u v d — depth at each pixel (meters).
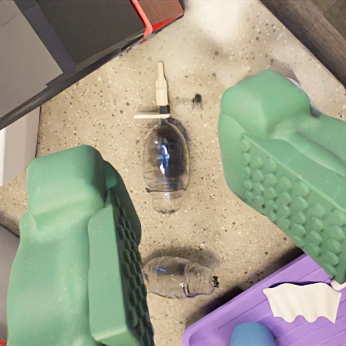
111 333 0.052
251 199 0.088
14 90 0.091
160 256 0.353
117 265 0.060
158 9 0.164
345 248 0.063
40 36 0.084
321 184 0.063
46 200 0.067
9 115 0.096
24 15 0.082
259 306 0.359
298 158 0.069
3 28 0.085
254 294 0.329
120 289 0.056
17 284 0.062
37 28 0.083
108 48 0.105
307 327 0.364
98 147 0.310
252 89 0.075
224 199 0.315
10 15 0.082
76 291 0.058
